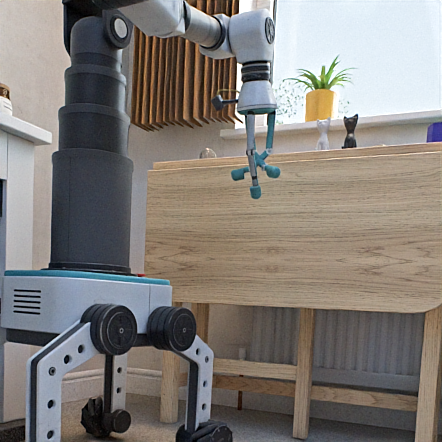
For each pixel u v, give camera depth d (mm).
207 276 1512
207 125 1998
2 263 1364
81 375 1999
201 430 1224
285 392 1650
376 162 1308
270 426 1706
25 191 1398
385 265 1313
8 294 1095
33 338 1065
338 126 1768
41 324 1035
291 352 1822
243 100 1144
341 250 1355
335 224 1357
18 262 1396
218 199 1485
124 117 1115
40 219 1773
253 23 1088
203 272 1517
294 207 1398
